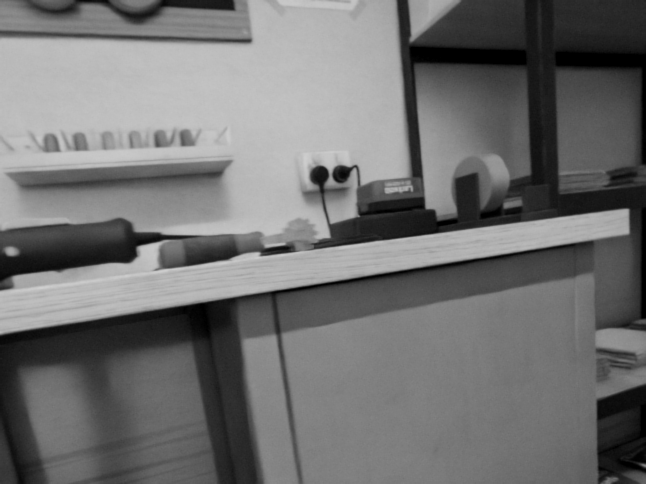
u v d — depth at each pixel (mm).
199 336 954
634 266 1529
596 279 1472
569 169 1370
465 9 946
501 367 605
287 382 498
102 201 927
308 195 1084
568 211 838
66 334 934
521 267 596
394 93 1131
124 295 392
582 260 633
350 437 534
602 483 1289
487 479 622
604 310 1504
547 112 784
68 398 951
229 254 460
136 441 1012
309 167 1039
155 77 932
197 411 1054
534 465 652
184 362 1028
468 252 518
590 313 652
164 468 1043
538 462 654
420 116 1165
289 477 511
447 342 568
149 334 993
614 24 1122
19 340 844
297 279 447
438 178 1208
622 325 1545
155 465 1034
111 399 982
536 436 646
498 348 599
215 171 980
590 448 689
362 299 517
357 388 529
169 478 1050
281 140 1043
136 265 966
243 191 1027
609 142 1415
